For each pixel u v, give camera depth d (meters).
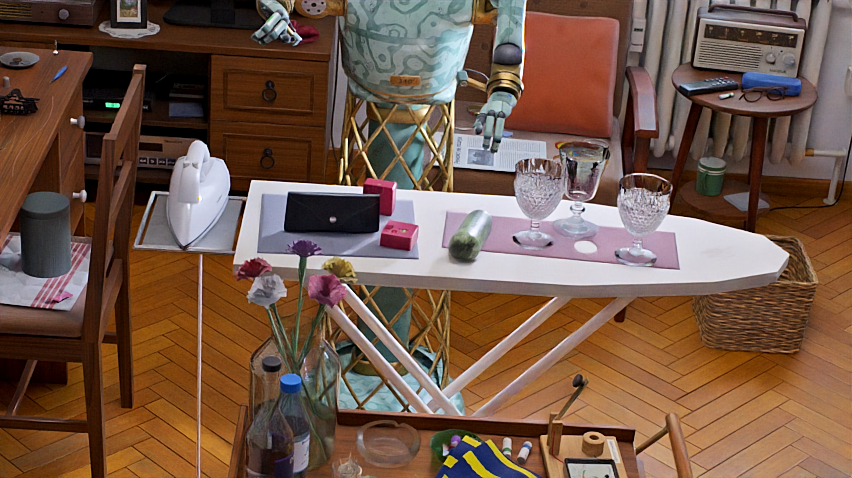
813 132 5.261
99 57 5.152
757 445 4.044
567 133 4.587
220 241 2.961
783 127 5.098
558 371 4.286
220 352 4.254
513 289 2.891
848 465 3.995
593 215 3.138
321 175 4.810
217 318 4.404
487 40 4.687
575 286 2.888
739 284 2.962
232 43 4.652
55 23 4.695
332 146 5.263
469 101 4.741
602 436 2.840
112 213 3.464
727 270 2.976
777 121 5.100
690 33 4.972
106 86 4.867
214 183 3.022
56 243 3.574
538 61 4.553
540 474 2.816
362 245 2.961
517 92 3.001
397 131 3.581
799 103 4.548
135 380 4.108
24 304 3.496
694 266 2.981
